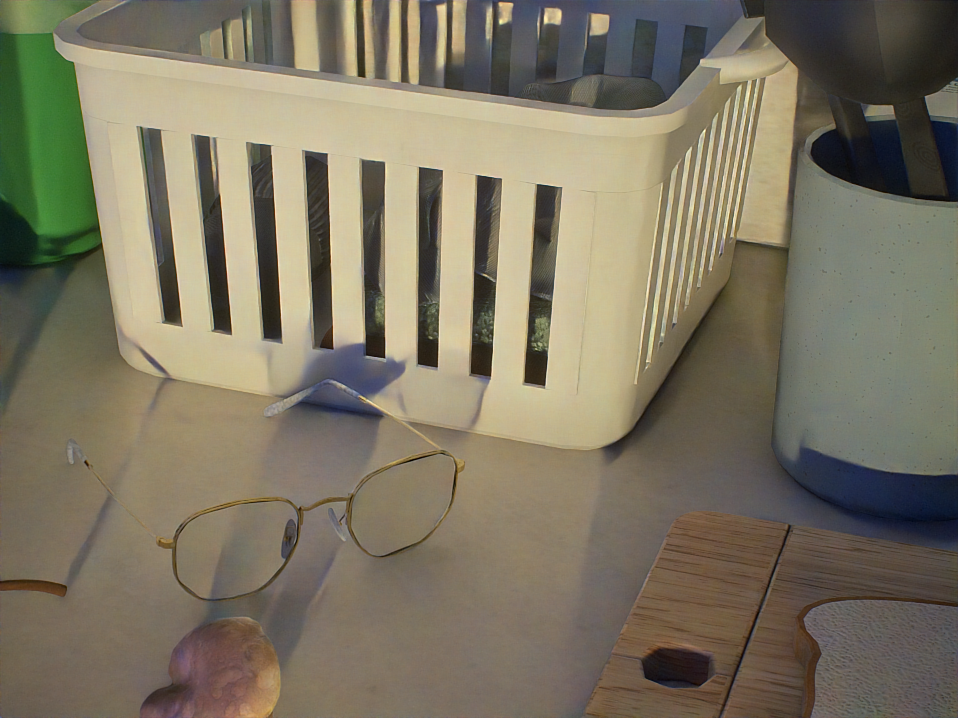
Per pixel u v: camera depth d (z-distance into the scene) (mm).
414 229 943
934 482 909
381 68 1192
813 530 880
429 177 1035
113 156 976
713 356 1066
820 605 802
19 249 1132
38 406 996
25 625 829
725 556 859
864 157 930
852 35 755
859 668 765
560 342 945
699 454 972
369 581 866
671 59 1140
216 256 1056
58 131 1103
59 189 1120
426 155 924
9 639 820
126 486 930
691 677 804
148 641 822
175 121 957
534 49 1161
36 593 850
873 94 771
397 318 966
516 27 1161
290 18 1185
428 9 1173
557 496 933
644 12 1136
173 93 951
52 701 784
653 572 846
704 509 927
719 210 1073
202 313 999
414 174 930
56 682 795
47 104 1092
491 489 937
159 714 741
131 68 944
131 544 886
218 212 1081
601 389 954
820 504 934
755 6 923
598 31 1178
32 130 1097
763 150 1173
